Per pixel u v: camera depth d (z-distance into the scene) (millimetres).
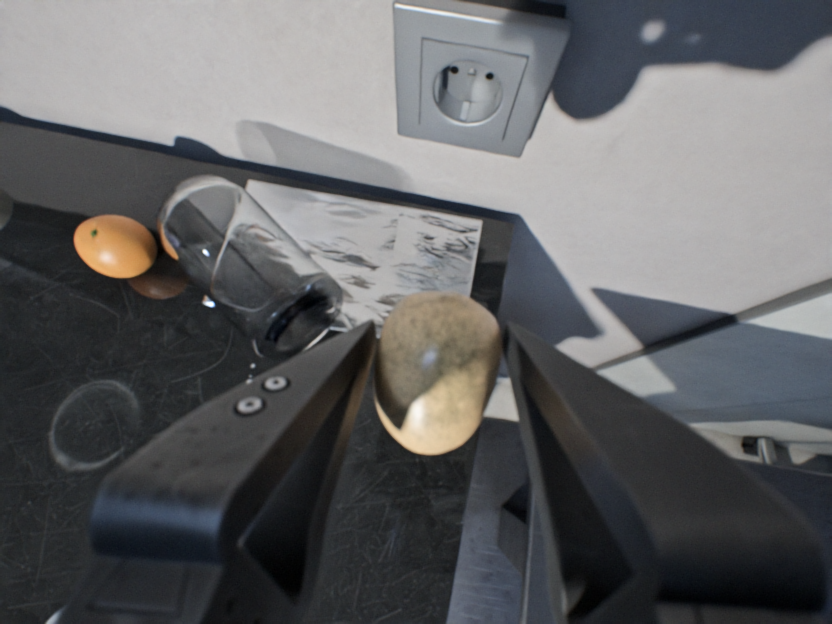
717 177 259
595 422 66
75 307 314
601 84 216
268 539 84
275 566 83
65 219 336
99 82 305
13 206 340
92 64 289
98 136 379
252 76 266
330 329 309
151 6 232
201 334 308
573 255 391
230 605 55
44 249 328
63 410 291
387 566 263
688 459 57
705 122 224
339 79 252
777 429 878
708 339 490
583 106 231
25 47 287
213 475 55
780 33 175
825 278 335
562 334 623
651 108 223
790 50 180
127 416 290
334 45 230
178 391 295
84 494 275
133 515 51
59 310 313
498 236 333
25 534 267
